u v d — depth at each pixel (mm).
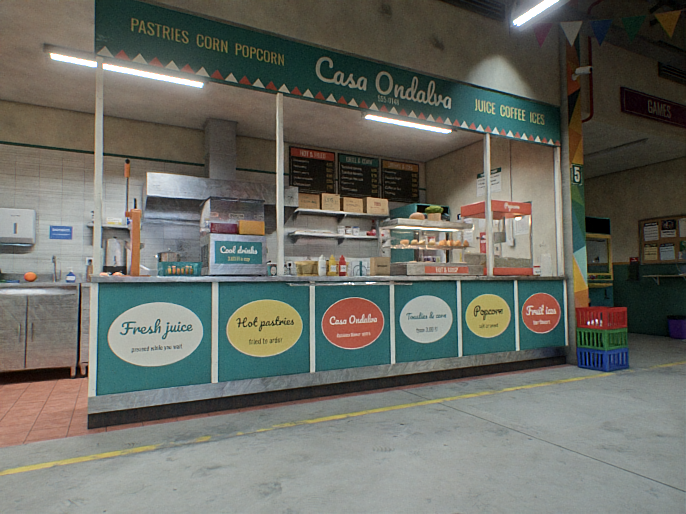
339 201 6034
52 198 4750
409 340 3819
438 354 3953
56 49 3585
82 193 4877
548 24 4300
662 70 5757
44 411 3150
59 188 4783
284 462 2190
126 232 5053
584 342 4638
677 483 1944
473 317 4159
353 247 6378
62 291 4221
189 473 2078
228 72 3219
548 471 2065
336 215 6213
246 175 5717
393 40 3900
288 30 3451
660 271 7181
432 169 6890
